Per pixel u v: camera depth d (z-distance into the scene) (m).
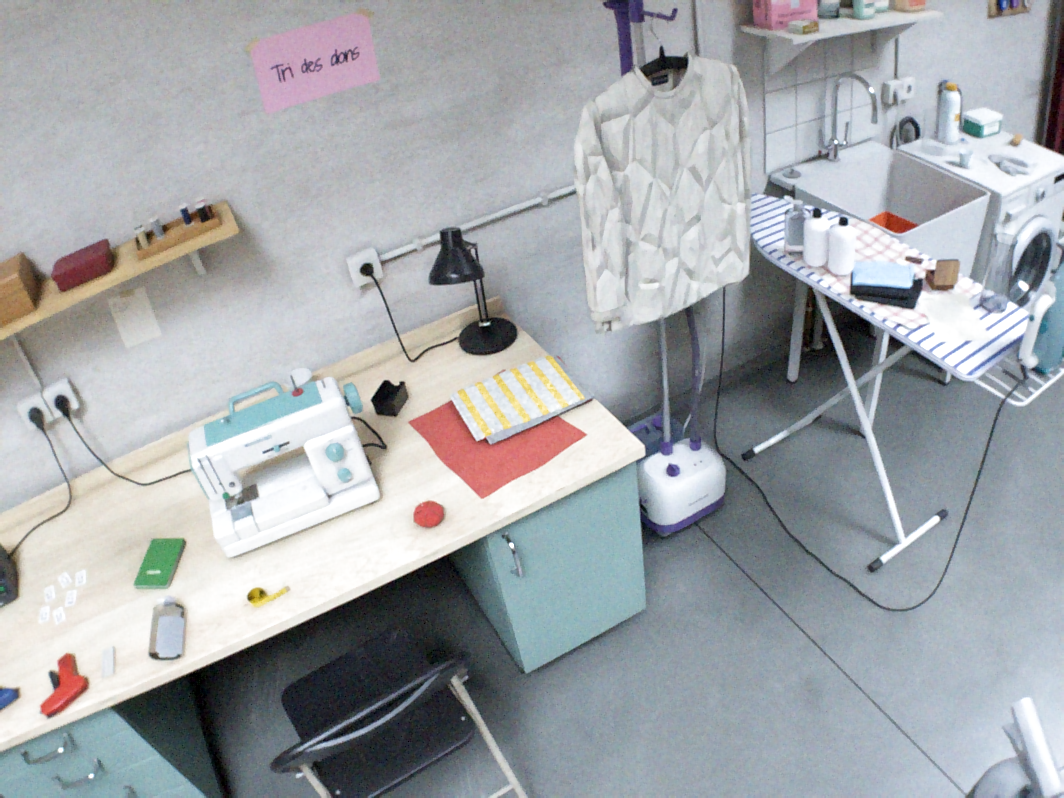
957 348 1.753
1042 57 3.189
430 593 2.508
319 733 1.297
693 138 1.821
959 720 1.856
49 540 1.801
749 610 2.291
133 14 1.469
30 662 1.483
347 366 2.180
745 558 2.449
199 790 1.740
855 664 2.076
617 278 1.919
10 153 1.469
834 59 2.531
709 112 1.803
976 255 2.644
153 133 1.637
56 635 1.544
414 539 1.684
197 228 1.659
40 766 1.438
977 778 1.706
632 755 1.974
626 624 2.320
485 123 2.061
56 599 1.634
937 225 2.309
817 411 2.630
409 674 1.772
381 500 1.791
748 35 2.318
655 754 1.966
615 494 1.910
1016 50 3.053
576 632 2.143
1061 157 2.626
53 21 1.379
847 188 2.720
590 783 1.923
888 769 1.796
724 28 2.262
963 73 2.934
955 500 2.480
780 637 2.197
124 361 1.875
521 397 1.980
